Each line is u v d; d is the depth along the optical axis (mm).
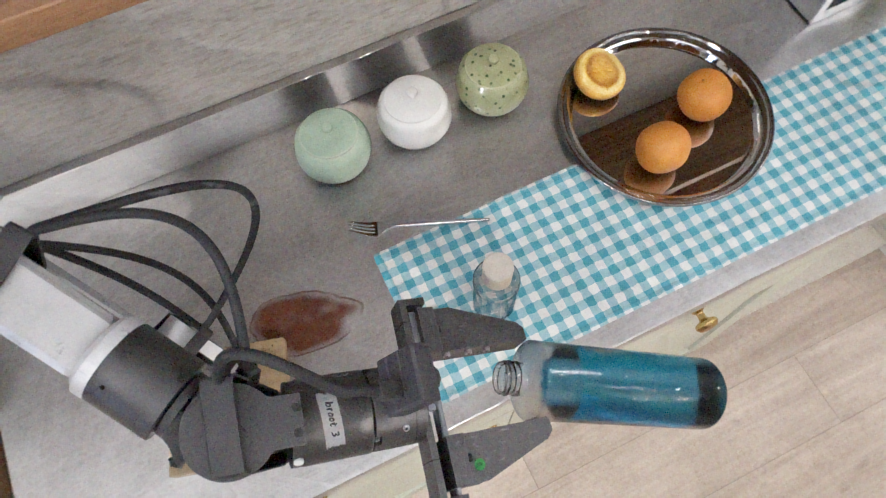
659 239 849
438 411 462
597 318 809
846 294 1754
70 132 784
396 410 389
